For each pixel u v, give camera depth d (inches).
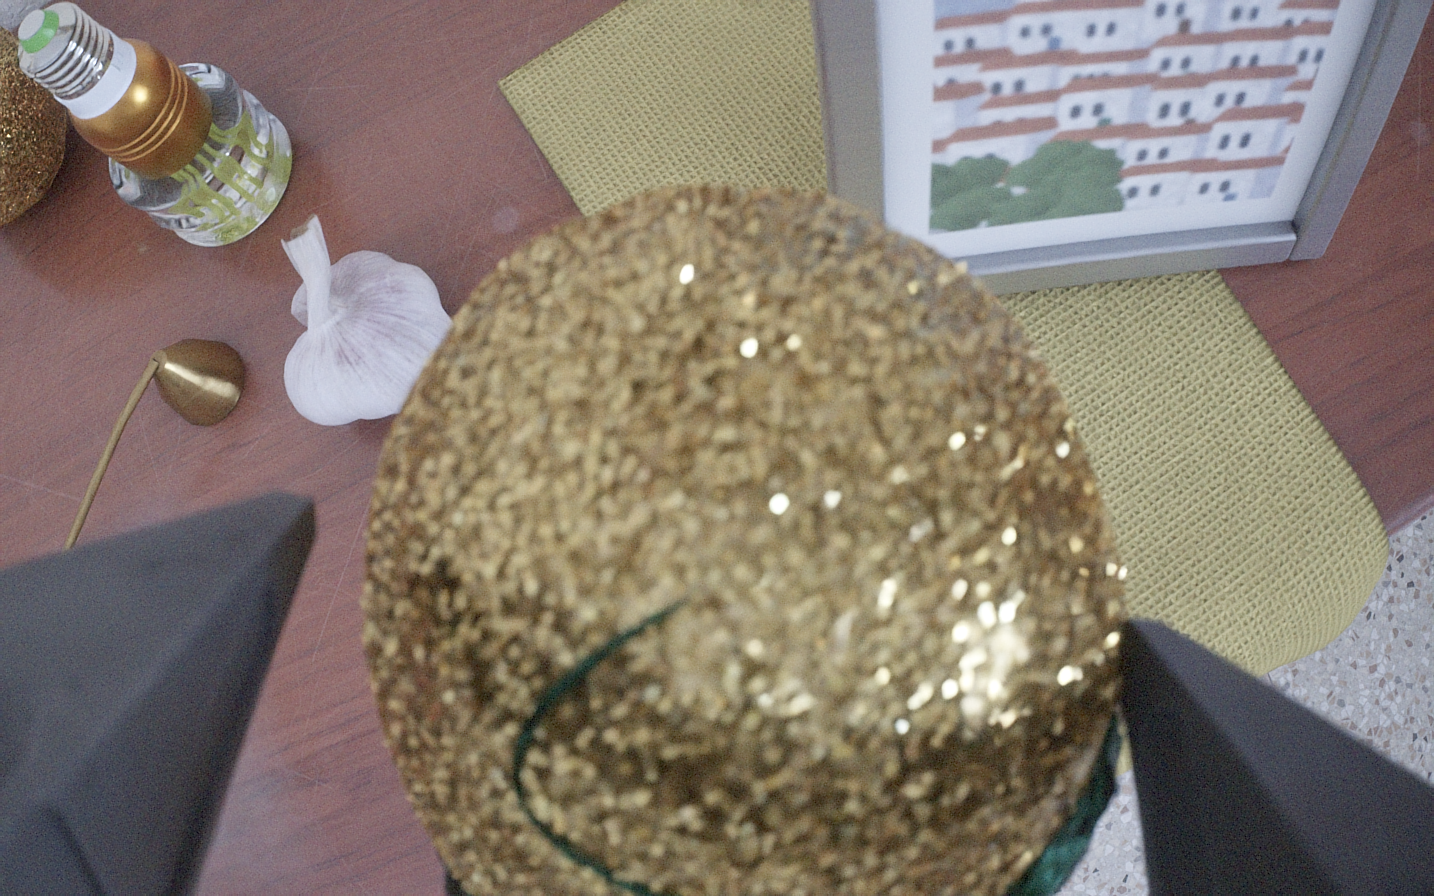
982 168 9.90
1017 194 10.25
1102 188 10.11
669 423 3.10
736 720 2.91
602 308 3.46
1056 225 10.70
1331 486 10.19
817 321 3.32
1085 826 3.55
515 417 3.40
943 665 2.97
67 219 15.67
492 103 13.99
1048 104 9.04
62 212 15.74
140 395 13.08
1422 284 10.38
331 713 12.92
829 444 3.08
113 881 2.37
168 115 12.31
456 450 3.49
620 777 3.06
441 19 14.50
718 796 2.95
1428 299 10.33
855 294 3.44
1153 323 11.19
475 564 3.26
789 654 2.89
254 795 12.98
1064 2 7.89
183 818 2.94
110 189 15.53
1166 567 10.56
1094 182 10.03
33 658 2.52
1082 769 3.42
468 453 3.41
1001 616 3.08
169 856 2.84
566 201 13.42
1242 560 10.30
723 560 2.94
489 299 3.93
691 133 13.04
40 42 10.51
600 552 3.08
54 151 14.73
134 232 15.21
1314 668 37.73
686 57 13.24
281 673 13.19
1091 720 3.37
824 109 8.94
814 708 2.92
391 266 12.48
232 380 13.91
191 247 14.84
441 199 13.89
